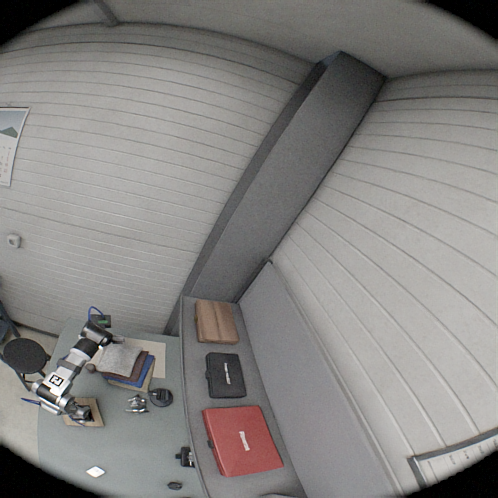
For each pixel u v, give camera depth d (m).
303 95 0.673
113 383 0.633
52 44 0.254
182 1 0.195
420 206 0.382
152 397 0.651
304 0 0.164
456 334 0.238
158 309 1.240
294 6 0.205
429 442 0.130
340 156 0.680
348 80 0.502
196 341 0.621
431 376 0.232
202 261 1.059
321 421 0.310
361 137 0.601
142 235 0.944
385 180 0.484
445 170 0.334
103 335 0.469
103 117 0.607
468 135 0.276
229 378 0.492
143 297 1.166
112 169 0.745
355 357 0.390
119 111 0.611
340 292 0.509
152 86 0.574
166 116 0.666
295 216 0.788
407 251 0.386
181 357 0.532
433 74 0.321
